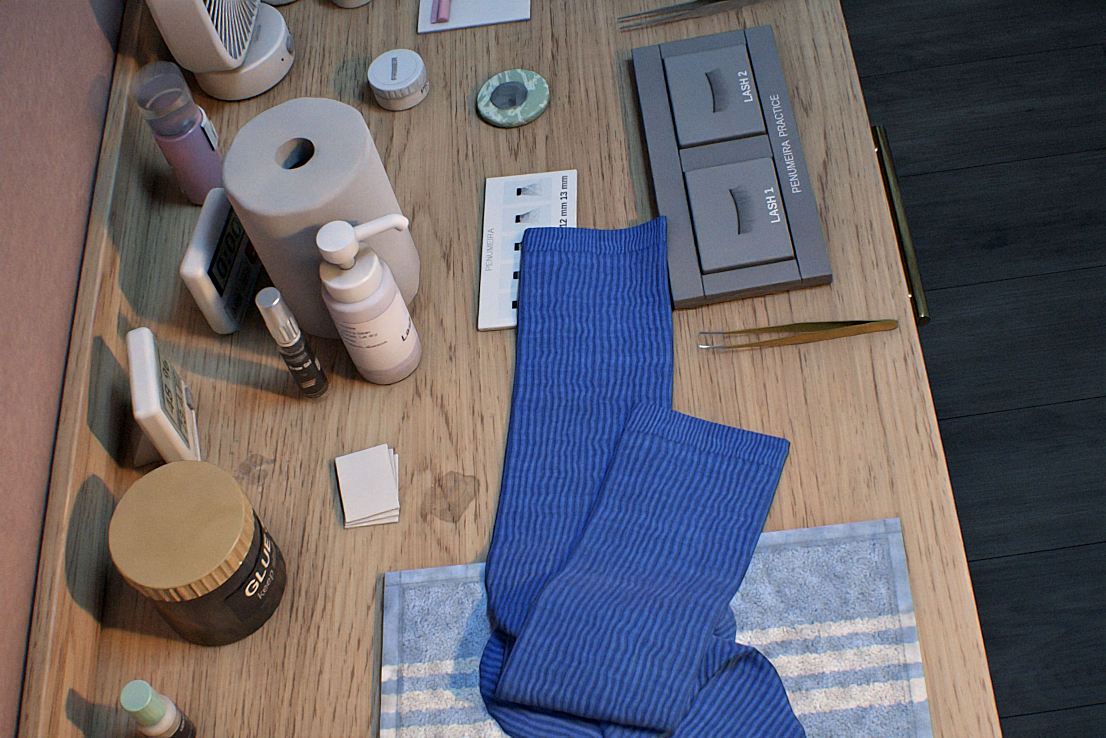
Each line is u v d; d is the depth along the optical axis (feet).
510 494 2.926
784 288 3.072
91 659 2.858
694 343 3.058
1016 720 5.164
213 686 2.821
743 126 3.281
